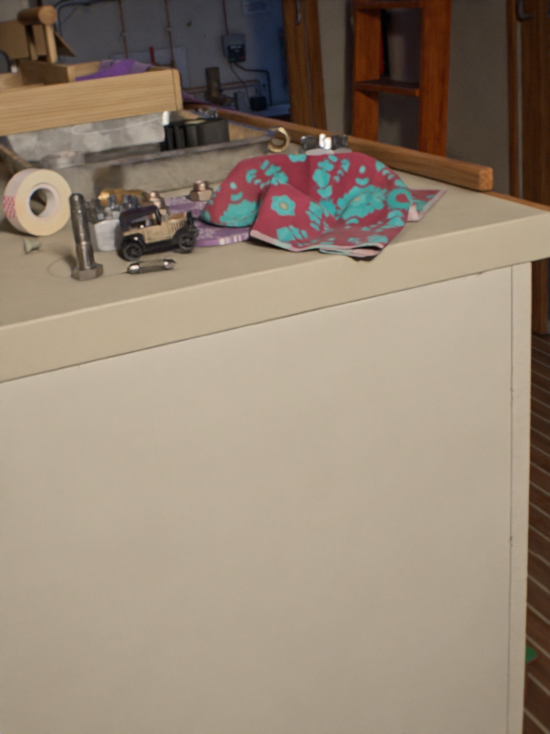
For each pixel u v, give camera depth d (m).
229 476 0.664
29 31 1.392
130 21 4.783
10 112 1.171
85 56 4.745
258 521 0.686
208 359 0.630
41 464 0.603
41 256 0.716
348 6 3.351
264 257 0.658
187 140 0.928
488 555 0.793
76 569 0.636
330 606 0.738
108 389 0.607
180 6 4.863
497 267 0.705
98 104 1.214
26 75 1.484
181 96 1.390
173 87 1.248
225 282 0.618
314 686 0.757
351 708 0.782
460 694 0.833
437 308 0.694
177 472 0.646
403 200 0.709
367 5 2.949
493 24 2.730
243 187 0.732
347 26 3.373
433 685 0.815
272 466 0.676
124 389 0.611
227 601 0.696
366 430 0.701
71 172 0.852
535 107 2.673
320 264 0.643
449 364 0.714
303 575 0.718
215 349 0.630
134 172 0.878
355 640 0.760
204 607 0.689
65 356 0.588
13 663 0.638
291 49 3.331
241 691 0.728
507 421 0.756
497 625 0.825
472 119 2.940
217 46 5.009
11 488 0.600
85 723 0.677
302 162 0.719
